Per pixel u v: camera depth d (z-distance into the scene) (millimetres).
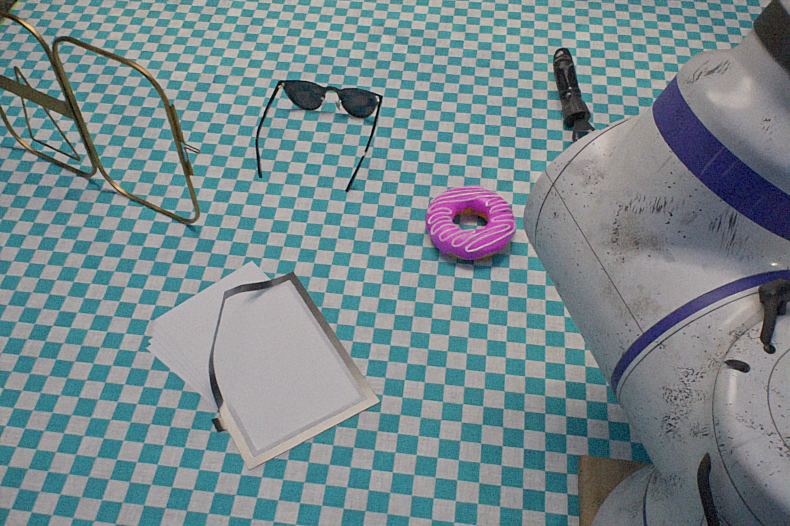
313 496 717
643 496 589
